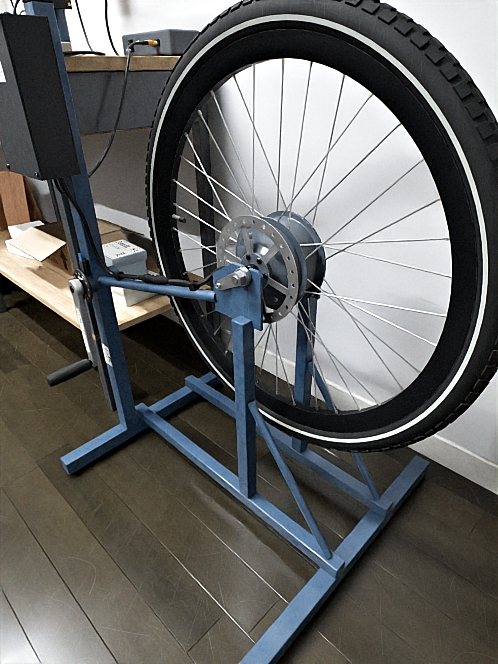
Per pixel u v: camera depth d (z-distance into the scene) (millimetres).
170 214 797
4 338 1503
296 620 668
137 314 1119
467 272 453
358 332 1009
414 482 889
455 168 422
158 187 778
